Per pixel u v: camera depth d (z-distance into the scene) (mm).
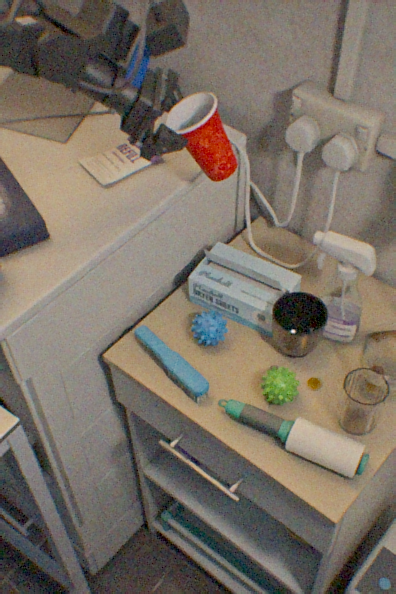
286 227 1425
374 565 1292
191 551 1771
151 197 1183
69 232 1136
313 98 1132
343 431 1138
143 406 1281
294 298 1197
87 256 1105
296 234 1418
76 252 1110
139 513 1822
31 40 888
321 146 1178
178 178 1211
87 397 1308
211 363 1217
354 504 1097
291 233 1400
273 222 1441
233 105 1308
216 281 1244
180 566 1827
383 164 1171
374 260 1097
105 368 1304
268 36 1162
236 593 1712
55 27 914
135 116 997
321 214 1337
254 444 1124
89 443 1407
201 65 1298
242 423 1147
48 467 1373
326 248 1098
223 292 1229
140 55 906
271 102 1244
